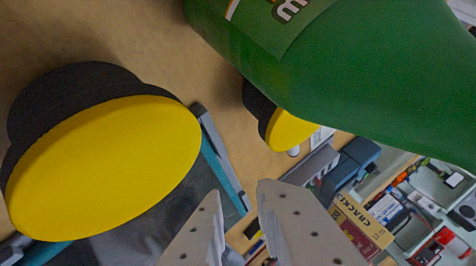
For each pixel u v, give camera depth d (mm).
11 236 197
